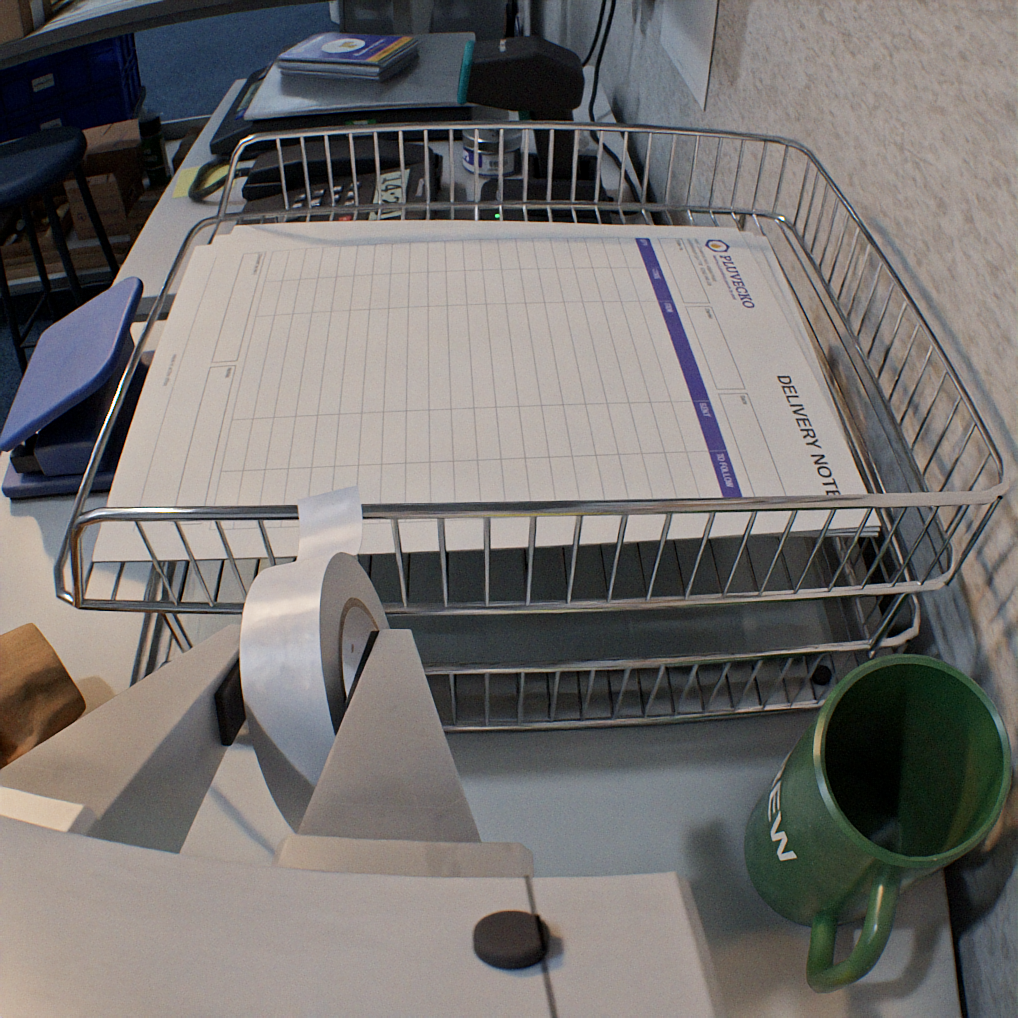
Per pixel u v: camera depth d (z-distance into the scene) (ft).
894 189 1.274
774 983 0.885
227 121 3.101
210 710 0.443
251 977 0.171
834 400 1.339
